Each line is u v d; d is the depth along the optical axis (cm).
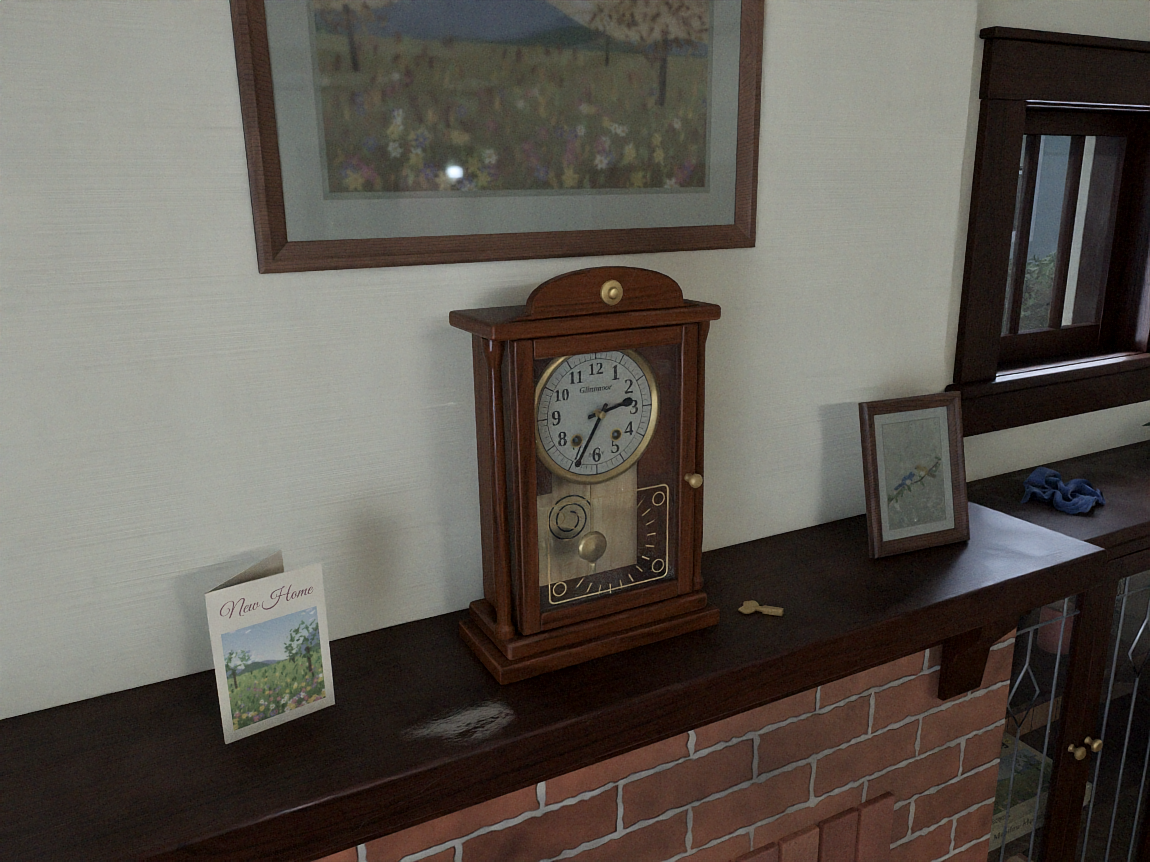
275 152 93.1
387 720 93.3
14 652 93.2
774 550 135.2
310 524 105.0
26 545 91.5
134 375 92.6
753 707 117.1
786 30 120.3
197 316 94.1
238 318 96.0
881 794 137.8
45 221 85.8
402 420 107.4
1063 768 182.4
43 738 91.0
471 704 96.0
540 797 106.3
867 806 135.2
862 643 112.1
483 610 107.4
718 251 123.3
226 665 88.0
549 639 101.7
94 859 74.4
